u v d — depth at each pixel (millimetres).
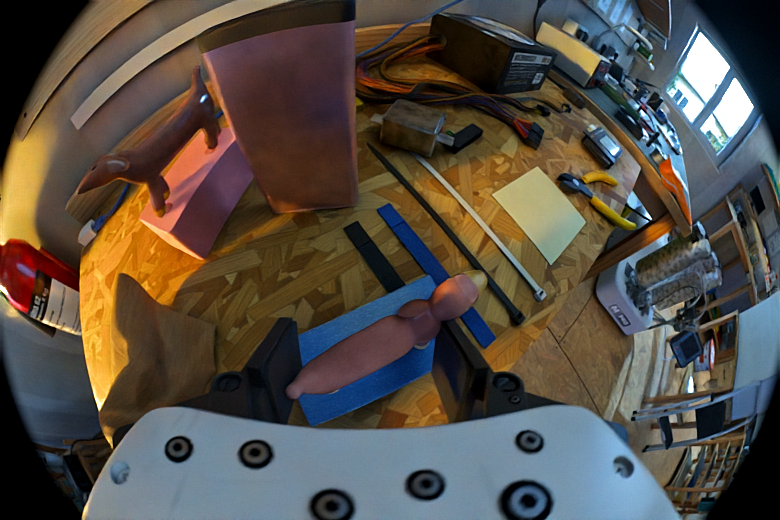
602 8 304
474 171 219
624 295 887
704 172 857
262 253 171
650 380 897
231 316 152
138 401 80
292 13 56
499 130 251
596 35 486
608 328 1012
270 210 185
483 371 71
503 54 222
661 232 380
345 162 145
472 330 162
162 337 121
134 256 156
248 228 178
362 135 224
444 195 204
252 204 186
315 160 139
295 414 133
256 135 112
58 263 135
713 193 826
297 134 118
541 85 318
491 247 189
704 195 956
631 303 874
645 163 339
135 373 81
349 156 141
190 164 141
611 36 517
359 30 254
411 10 271
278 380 74
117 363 83
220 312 152
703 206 1012
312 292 164
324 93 98
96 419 403
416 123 193
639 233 450
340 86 95
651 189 369
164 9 73
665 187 313
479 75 275
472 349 82
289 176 148
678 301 633
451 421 81
